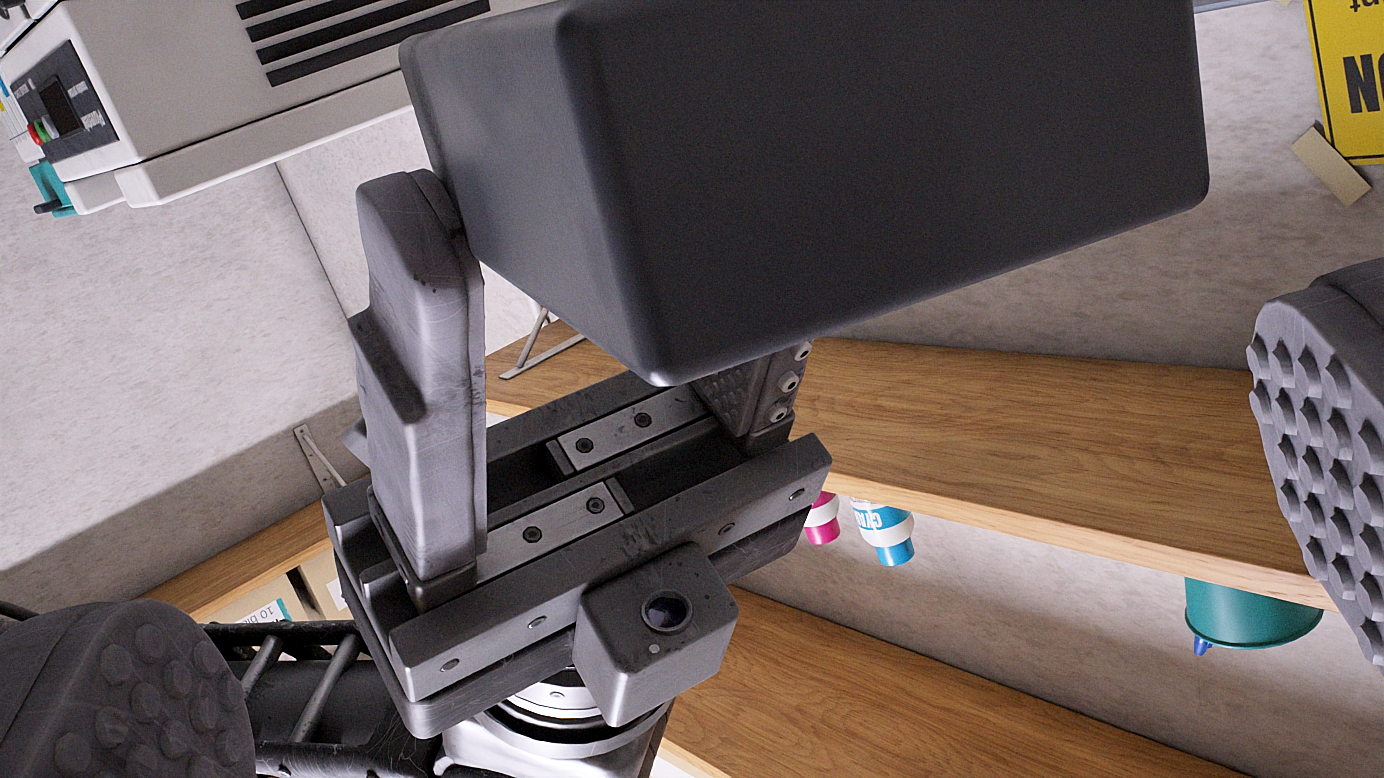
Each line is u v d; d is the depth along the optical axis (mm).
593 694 298
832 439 892
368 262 205
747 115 107
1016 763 1038
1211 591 715
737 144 107
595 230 110
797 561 1331
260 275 2068
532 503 286
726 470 312
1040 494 723
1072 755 1026
